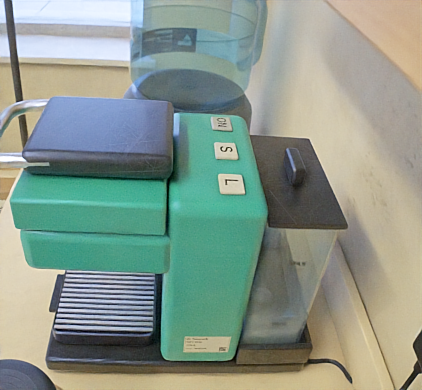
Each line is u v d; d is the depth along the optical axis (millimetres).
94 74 1751
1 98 1777
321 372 549
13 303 582
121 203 365
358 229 591
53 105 433
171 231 387
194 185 394
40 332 552
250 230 390
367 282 555
